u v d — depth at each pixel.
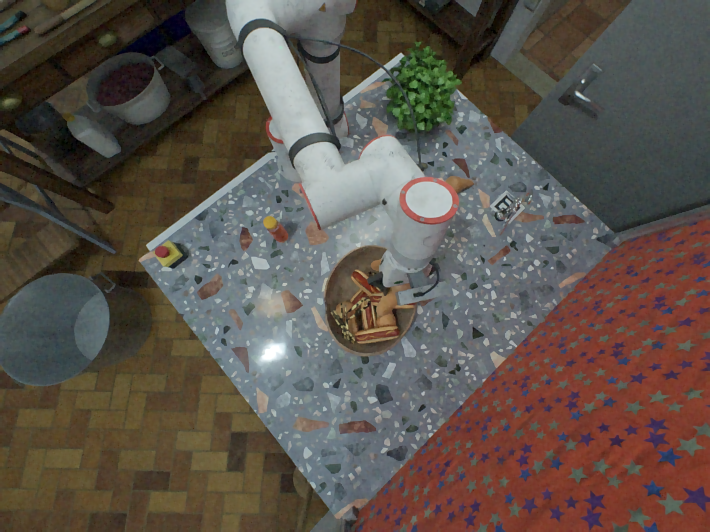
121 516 1.544
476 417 0.783
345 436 0.867
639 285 0.731
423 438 0.870
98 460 1.595
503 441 0.640
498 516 0.505
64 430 1.622
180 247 0.967
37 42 1.092
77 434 1.619
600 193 1.195
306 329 0.928
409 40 2.191
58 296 1.591
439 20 1.961
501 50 2.096
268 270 0.964
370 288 0.874
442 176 1.043
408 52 2.169
